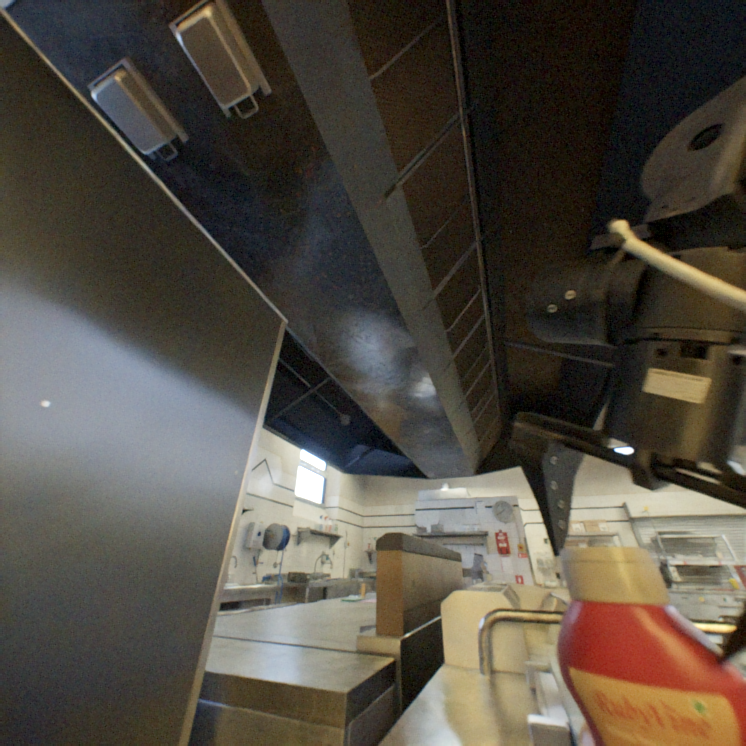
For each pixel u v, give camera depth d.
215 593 0.607
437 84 0.901
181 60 0.626
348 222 0.912
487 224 1.400
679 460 0.171
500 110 1.131
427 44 0.825
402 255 1.081
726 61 0.888
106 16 0.578
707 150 0.156
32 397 0.413
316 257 1.014
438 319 1.429
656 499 5.655
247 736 0.513
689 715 0.146
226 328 0.765
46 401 0.424
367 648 0.742
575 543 5.528
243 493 0.717
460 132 1.049
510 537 4.399
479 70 0.987
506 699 0.483
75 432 0.449
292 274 1.075
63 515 0.420
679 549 5.191
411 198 1.009
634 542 5.464
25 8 0.571
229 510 0.674
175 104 0.685
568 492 0.227
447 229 1.214
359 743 0.504
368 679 0.568
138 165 0.622
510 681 0.563
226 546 0.651
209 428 0.665
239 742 0.512
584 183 1.337
